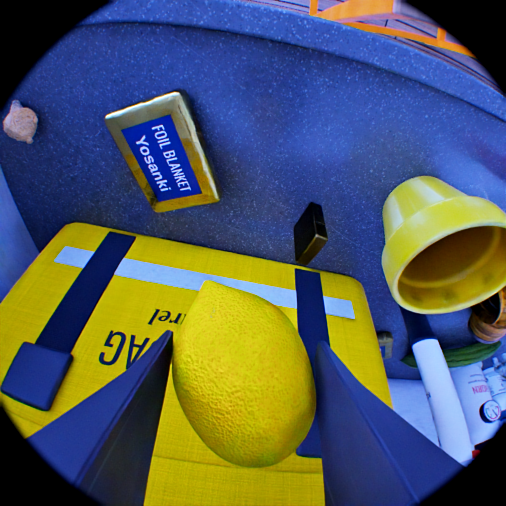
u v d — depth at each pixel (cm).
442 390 22.4
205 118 20.5
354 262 30.9
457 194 18.1
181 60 17.5
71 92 19.0
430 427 48.4
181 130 19.4
